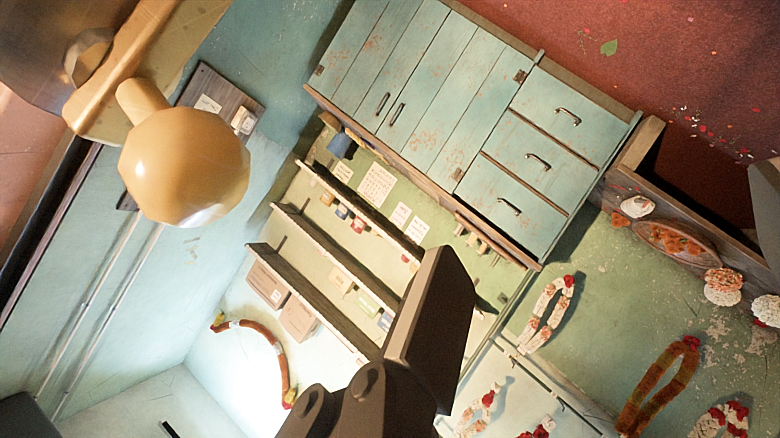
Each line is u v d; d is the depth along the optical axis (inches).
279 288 73.08
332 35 65.07
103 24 2.34
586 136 52.48
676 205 48.72
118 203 44.97
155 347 72.13
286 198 83.33
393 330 3.21
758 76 35.77
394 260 76.76
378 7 61.01
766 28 31.64
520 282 70.84
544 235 52.96
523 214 53.79
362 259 78.36
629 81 48.51
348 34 61.95
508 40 57.69
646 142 50.65
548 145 53.58
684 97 44.38
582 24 45.72
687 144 51.15
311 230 76.69
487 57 56.41
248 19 46.59
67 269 43.87
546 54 55.83
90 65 2.30
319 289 80.17
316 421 2.68
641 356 65.46
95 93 2.33
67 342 49.29
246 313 83.87
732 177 50.54
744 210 54.85
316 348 79.51
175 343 78.52
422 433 2.64
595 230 68.40
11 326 41.58
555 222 52.73
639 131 51.40
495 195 54.86
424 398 2.76
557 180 53.01
